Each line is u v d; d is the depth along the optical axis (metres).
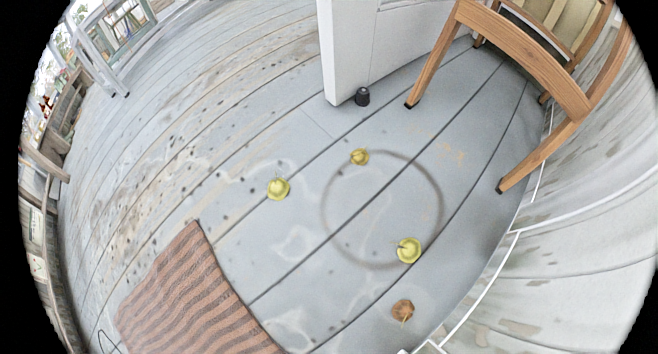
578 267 0.109
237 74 0.538
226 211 0.380
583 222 0.140
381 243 0.360
